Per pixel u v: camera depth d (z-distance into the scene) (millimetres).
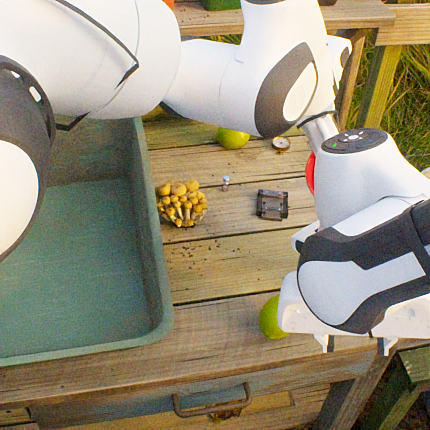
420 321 641
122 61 355
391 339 679
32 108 278
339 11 934
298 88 574
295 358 826
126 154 1034
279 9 552
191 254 962
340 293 446
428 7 1108
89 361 807
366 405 1635
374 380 1056
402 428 1584
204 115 613
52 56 315
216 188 1082
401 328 654
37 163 274
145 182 861
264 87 551
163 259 820
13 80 276
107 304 876
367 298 428
